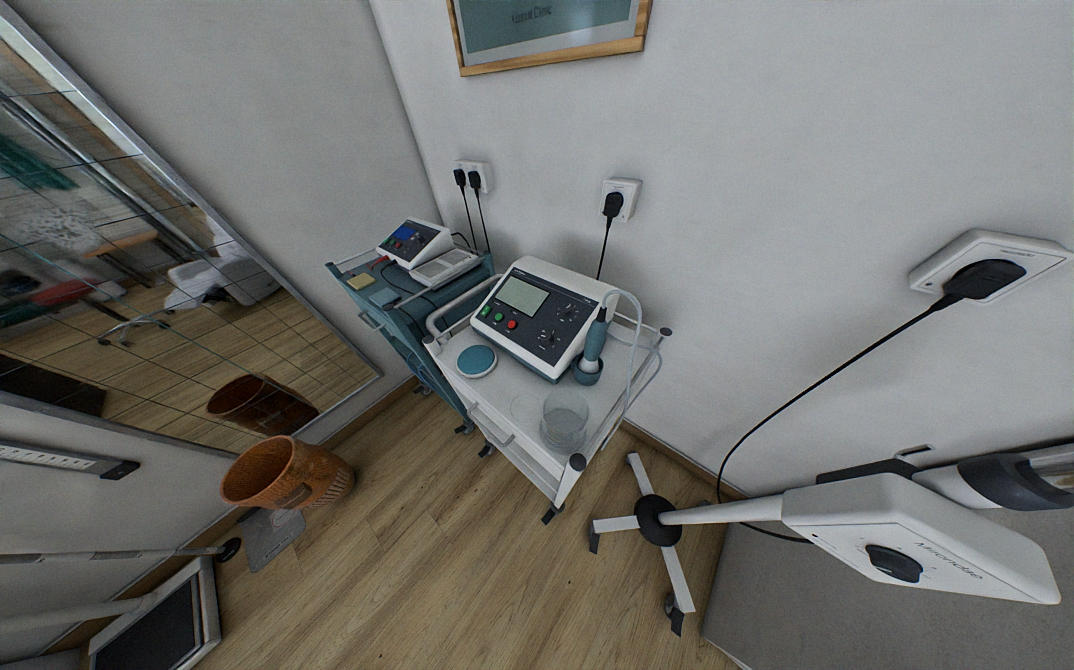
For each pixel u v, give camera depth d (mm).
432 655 752
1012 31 209
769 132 348
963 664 308
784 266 433
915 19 235
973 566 189
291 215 719
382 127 781
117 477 678
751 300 502
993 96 233
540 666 725
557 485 631
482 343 566
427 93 703
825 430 569
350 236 860
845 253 373
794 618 534
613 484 1050
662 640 744
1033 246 250
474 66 549
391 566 907
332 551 947
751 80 329
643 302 681
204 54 496
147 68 458
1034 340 304
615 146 487
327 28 601
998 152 248
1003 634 293
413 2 558
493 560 902
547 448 393
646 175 484
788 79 309
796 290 443
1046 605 277
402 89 754
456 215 1004
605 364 502
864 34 258
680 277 569
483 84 579
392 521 1006
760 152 366
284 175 669
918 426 445
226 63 520
